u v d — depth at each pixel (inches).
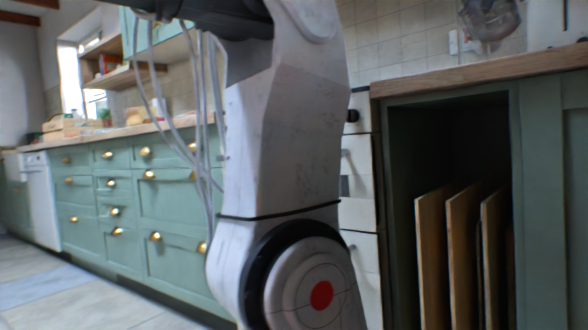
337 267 13.97
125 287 80.12
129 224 69.65
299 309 12.95
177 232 58.29
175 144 56.31
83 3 126.60
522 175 25.97
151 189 62.99
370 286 34.33
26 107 159.92
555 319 25.59
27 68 160.44
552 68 23.19
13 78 156.42
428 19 50.55
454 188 42.17
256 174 14.15
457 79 27.00
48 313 69.72
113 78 96.62
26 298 78.27
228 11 13.99
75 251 92.07
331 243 14.23
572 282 24.96
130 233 69.80
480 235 39.92
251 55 18.74
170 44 76.13
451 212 30.96
